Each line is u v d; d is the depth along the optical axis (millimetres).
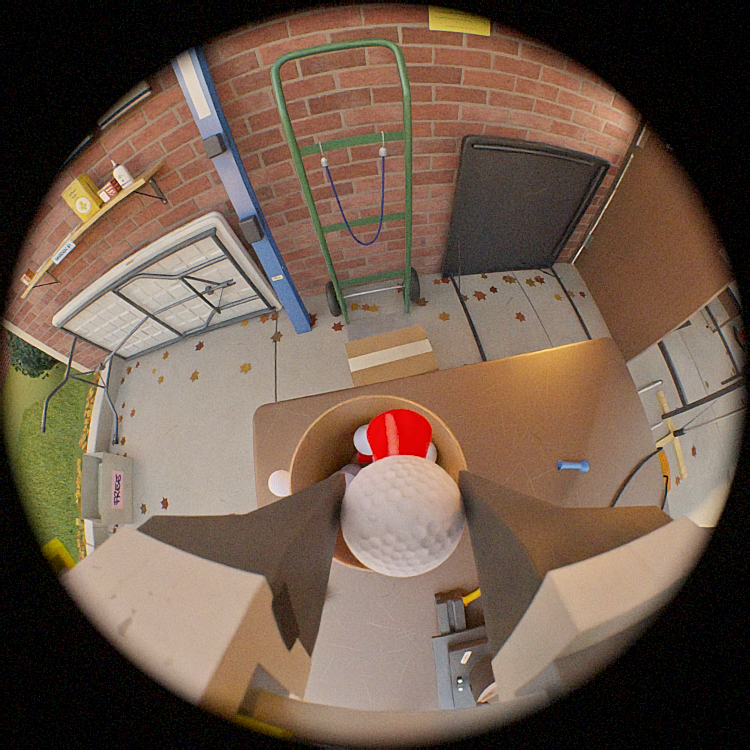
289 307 1205
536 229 1128
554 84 423
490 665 187
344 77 473
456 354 1244
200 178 677
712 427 807
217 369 1358
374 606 309
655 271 744
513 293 1366
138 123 372
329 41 346
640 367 1083
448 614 264
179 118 436
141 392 1368
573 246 1286
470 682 190
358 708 213
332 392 466
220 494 1068
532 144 642
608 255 1062
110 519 855
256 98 476
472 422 416
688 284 559
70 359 916
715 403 858
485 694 142
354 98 549
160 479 1114
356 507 68
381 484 69
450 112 611
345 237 1140
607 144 597
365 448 323
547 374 433
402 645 274
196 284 1071
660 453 835
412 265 1384
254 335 1421
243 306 1354
